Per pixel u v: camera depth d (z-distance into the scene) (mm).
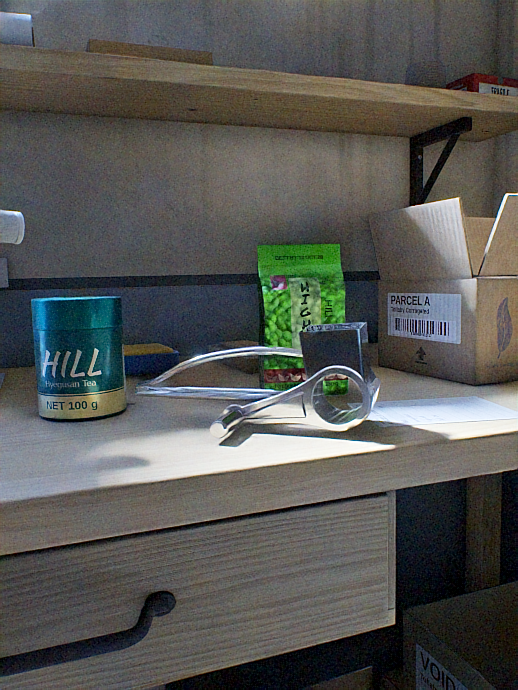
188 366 545
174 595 418
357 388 700
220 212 1055
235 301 1080
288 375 646
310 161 1104
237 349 533
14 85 806
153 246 1020
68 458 449
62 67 760
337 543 460
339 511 458
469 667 852
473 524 1257
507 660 1097
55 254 967
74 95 855
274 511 442
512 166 1200
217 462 430
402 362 812
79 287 984
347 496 449
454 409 577
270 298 637
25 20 792
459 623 1045
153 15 982
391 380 748
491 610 1069
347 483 447
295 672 1202
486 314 690
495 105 994
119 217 996
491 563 1253
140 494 393
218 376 811
